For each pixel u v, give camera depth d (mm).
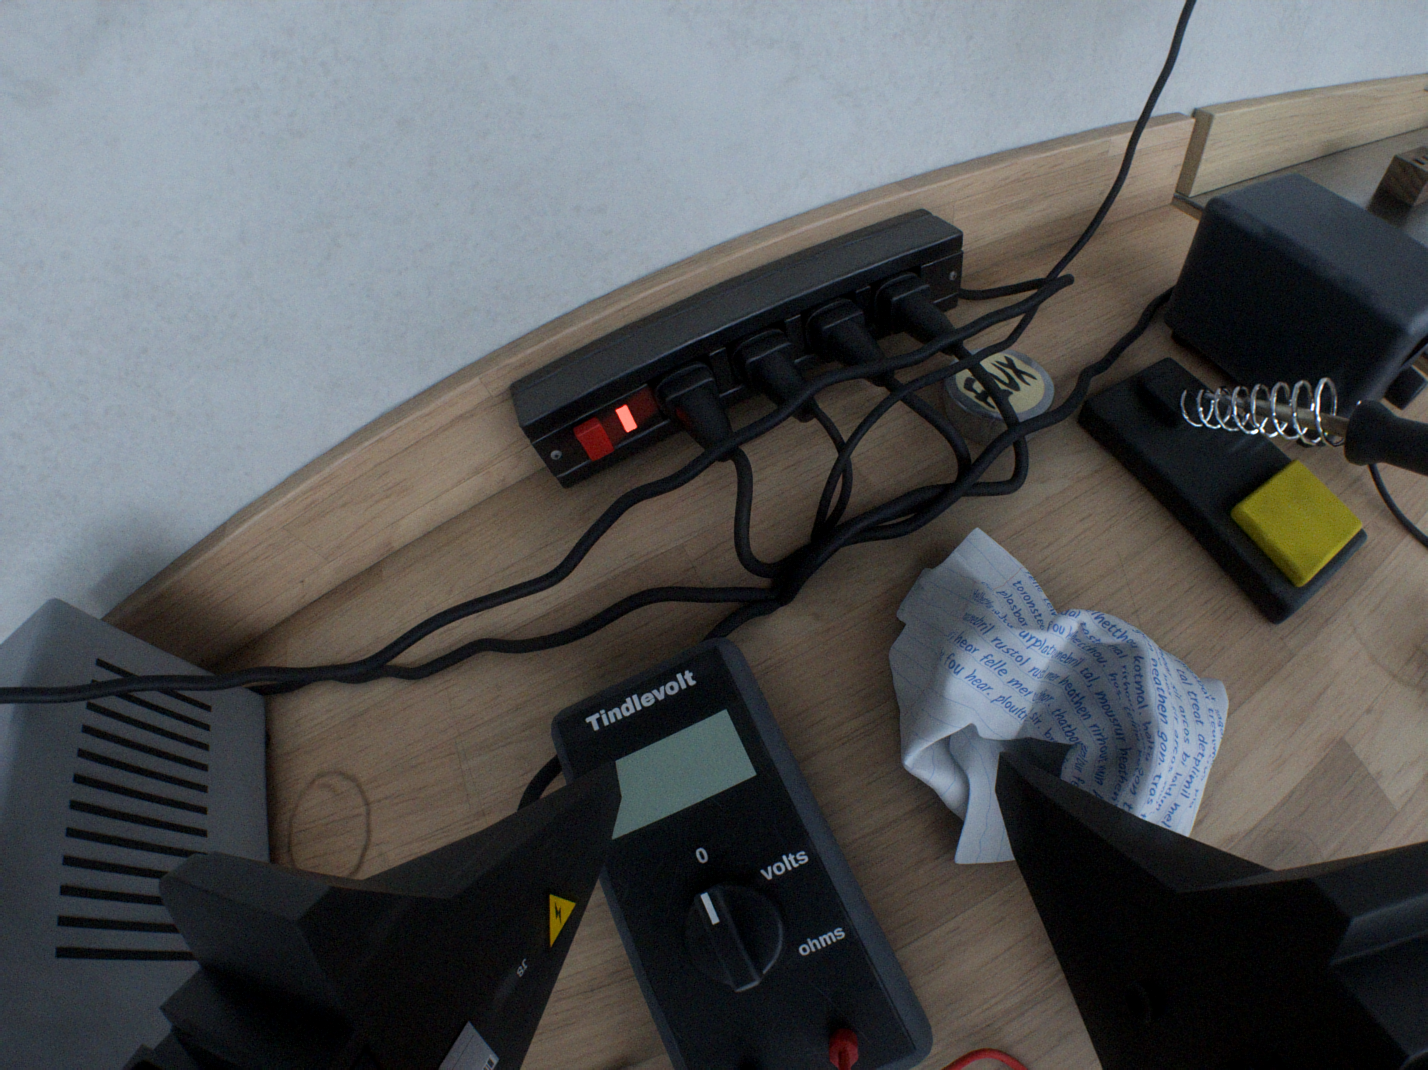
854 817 209
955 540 262
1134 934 61
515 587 256
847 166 289
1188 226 360
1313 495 201
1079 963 73
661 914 168
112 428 205
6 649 160
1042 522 257
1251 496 209
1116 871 67
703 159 257
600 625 261
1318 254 185
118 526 240
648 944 164
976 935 177
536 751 249
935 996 169
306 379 249
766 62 227
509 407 299
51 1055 91
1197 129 336
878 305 300
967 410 272
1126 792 148
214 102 142
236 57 135
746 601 262
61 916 120
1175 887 56
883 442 300
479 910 70
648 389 284
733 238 301
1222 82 314
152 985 138
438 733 263
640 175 251
